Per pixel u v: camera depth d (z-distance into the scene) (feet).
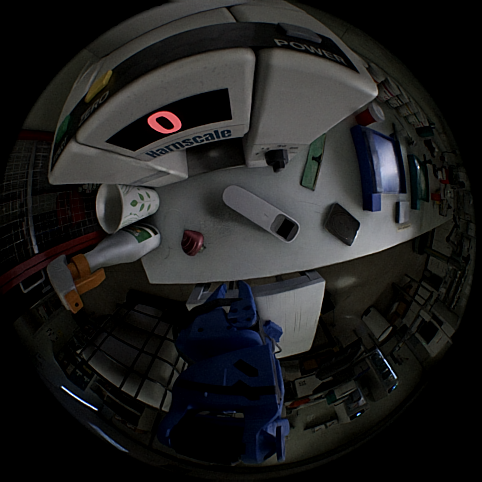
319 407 4.002
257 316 0.296
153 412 2.285
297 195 0.758
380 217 0.740
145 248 0.690
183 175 0.657
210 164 0.698
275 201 0.775
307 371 4.560
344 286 4.240
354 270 4.045
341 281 4.179
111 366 1.466
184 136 0.254
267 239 0.836
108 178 0.311
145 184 0.574
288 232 0.672
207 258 0.886
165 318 3.776
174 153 0.536
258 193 0.768
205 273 0.917
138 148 0.229
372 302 4.533
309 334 0.966
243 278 0.913
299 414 4.066
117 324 2.840
